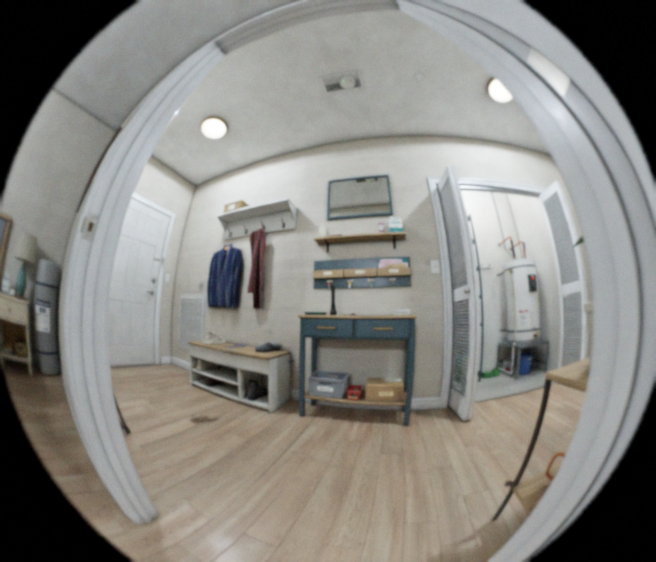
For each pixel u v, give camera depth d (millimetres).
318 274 1849
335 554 249
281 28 455
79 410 166
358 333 1407
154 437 683
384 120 1738
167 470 483
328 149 2142
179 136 1675
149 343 1978
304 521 413
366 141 2032
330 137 2048
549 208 1287
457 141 1743
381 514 440
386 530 347
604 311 75
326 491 605
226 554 168
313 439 1080
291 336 1874
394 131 1876
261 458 816
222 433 988
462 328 1398
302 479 683
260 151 2226
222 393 1567
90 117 619
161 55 561
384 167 1916
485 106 1193
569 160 98
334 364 1728
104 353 301
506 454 570
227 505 419
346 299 1798
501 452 607
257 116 1669
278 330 1918
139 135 342
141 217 1872
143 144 375
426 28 599
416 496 510
